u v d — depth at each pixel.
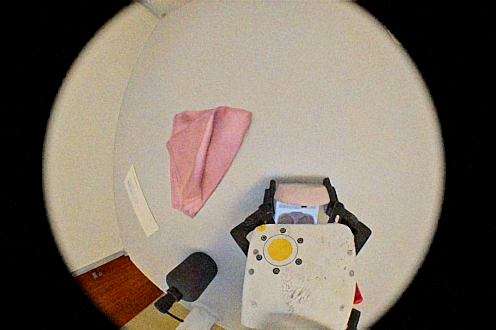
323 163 0.171
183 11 0.253
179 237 0.275
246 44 0.193
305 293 0.062
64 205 0.186
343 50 0.135
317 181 0.176
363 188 0.151
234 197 0.220
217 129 0.203
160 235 0.304
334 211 0.114
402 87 0.099
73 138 0.211
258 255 0.098
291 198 0.120
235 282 0.234
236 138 0.190
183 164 0.238
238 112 0.183
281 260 0.088
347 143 0.157
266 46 0.181
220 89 0.216
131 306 0.550
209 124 0.195
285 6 0.151
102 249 0.336
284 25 0.163
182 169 0.244
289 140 0.186
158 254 0.324
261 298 0.069
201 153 0.204
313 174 0.177
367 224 0.148
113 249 0.399
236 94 0.207
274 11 0.162
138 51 0.324
